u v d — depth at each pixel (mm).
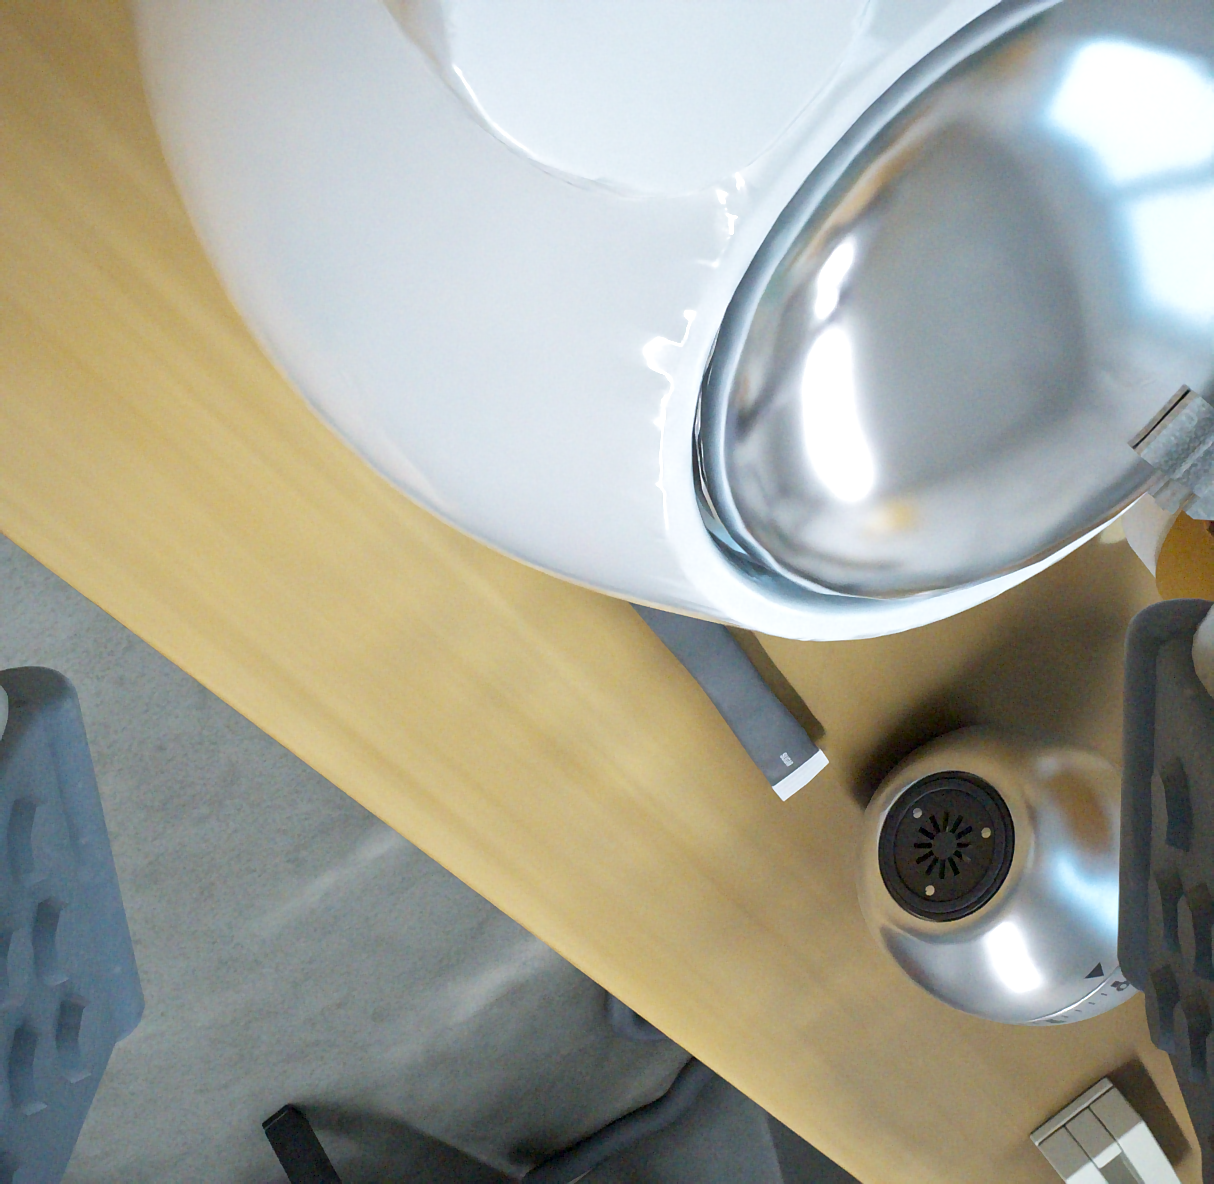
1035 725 485
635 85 152
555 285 168
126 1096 2055
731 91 155
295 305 184
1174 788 72
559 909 433
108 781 1751
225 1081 2125
